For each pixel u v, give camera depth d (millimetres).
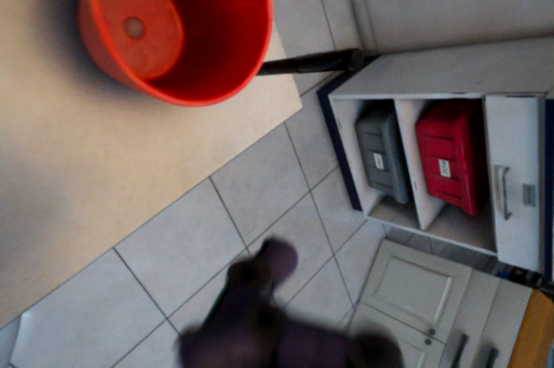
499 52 1260
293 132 1589
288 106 374
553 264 1188
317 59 233
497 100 1037
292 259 105
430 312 1841
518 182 1133
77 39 248
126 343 1276
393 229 2229
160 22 273
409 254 2022
